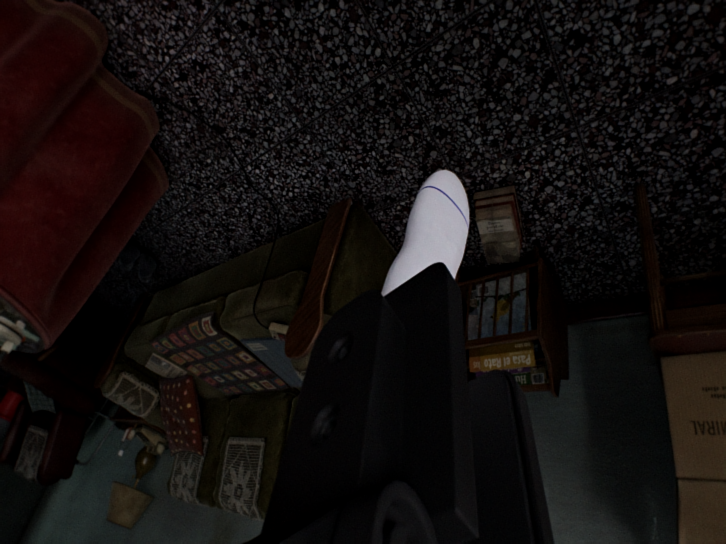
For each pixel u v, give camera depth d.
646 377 1.468
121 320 3.436
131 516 2.920
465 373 0.061
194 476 2.330
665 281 1.276
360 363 0.059
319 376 0.065
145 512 3.172
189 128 1.635
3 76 1.168
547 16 1.022
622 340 1.576
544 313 1.422
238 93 1.448
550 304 1.490
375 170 1.526
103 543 3.358
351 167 1.548
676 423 0.961
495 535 0.064
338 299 1.368
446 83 1.215
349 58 1.242
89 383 3.225
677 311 1.041
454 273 0.111
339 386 0.059
